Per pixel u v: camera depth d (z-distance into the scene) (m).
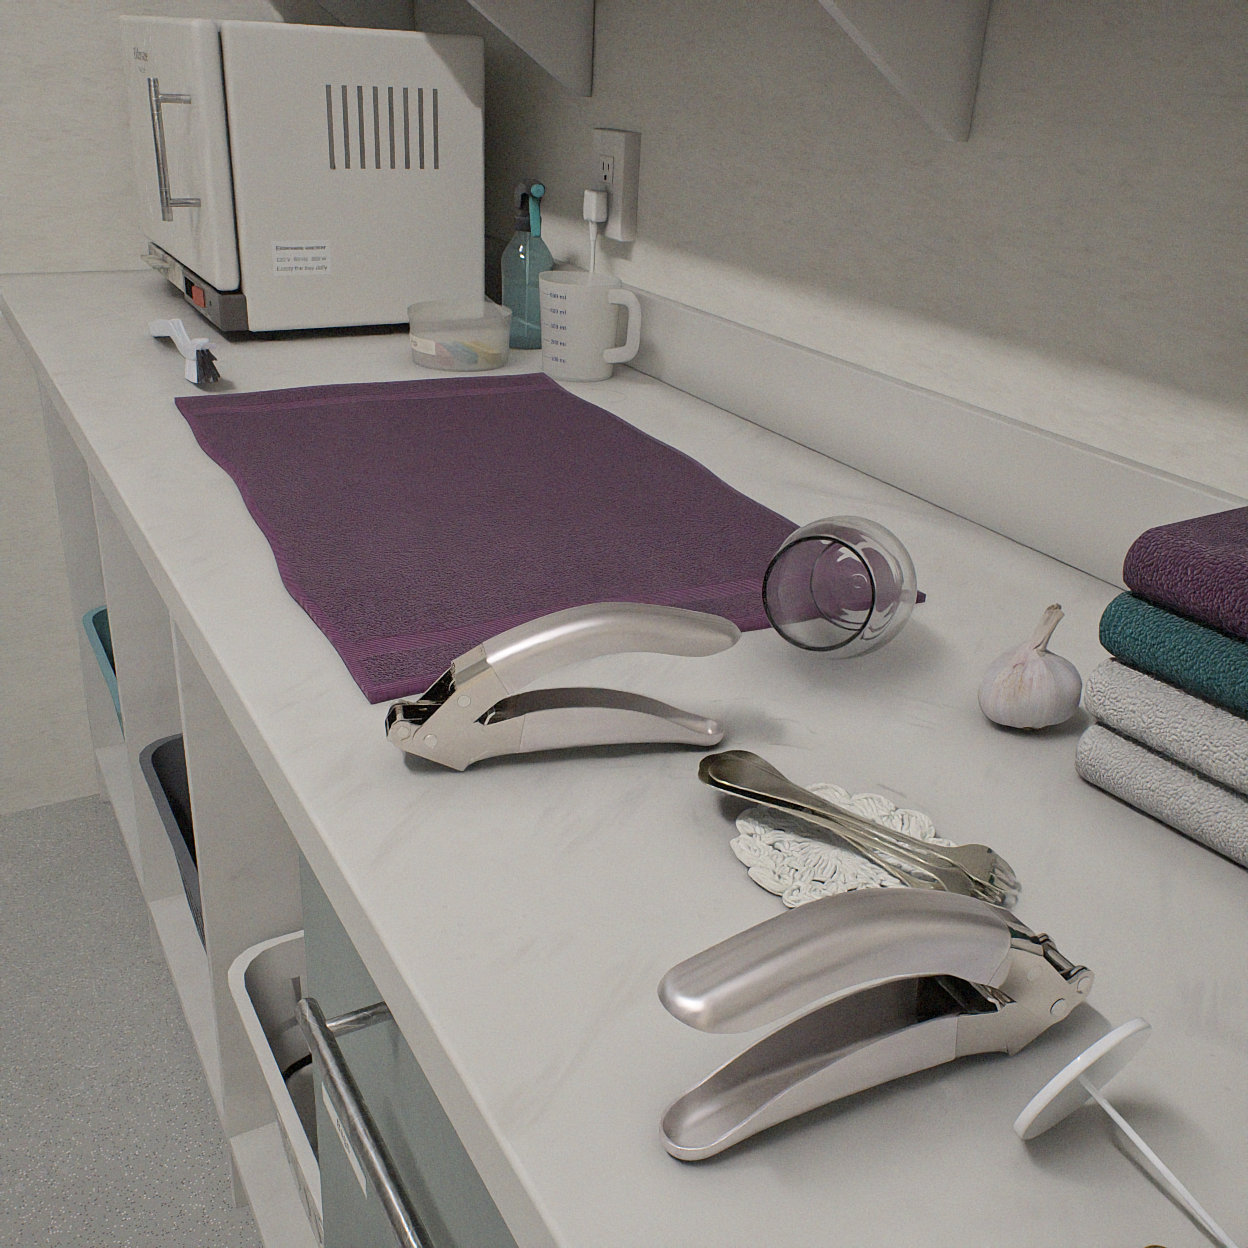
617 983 0.510
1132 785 0.638
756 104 1.237
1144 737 0.629
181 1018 1.730
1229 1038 0.500
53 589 2.046
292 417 1.219
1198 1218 0.421
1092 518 0.938
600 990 0.506
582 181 1.563
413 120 1.500
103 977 1.797
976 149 1.003
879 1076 0.449
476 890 0.561
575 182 1.579
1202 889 0.590
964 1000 0.495
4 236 1.821
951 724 0.724
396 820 0.608
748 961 0.407
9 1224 1.429
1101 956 0.541
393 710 0.647
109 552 1.564
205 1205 1.461
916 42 0.946
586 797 0.635
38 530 2.000
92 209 1.862
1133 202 0.887
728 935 0.541
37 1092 1.602
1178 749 0.613
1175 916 0.570
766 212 1.251
